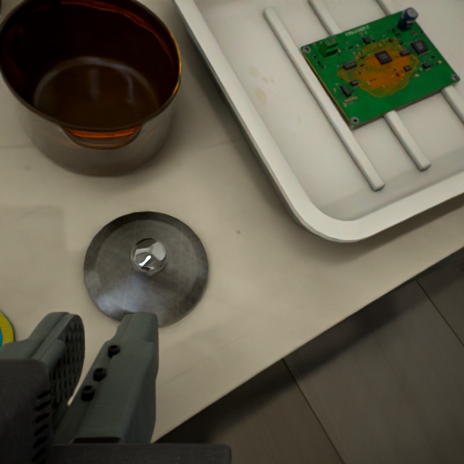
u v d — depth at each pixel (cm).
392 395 121.0
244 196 30.1
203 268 27.1
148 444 9.5
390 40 36.1
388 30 36.6
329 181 31.4
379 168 32.7
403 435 118.0
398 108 35.0
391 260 30.6
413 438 118.2
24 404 7.5
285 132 32.2
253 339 26.8
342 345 123.0
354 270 29.7
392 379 122.5
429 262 31.1
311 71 33.8
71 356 16.8
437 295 134.1
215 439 108.7
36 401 7.9
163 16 33.9
